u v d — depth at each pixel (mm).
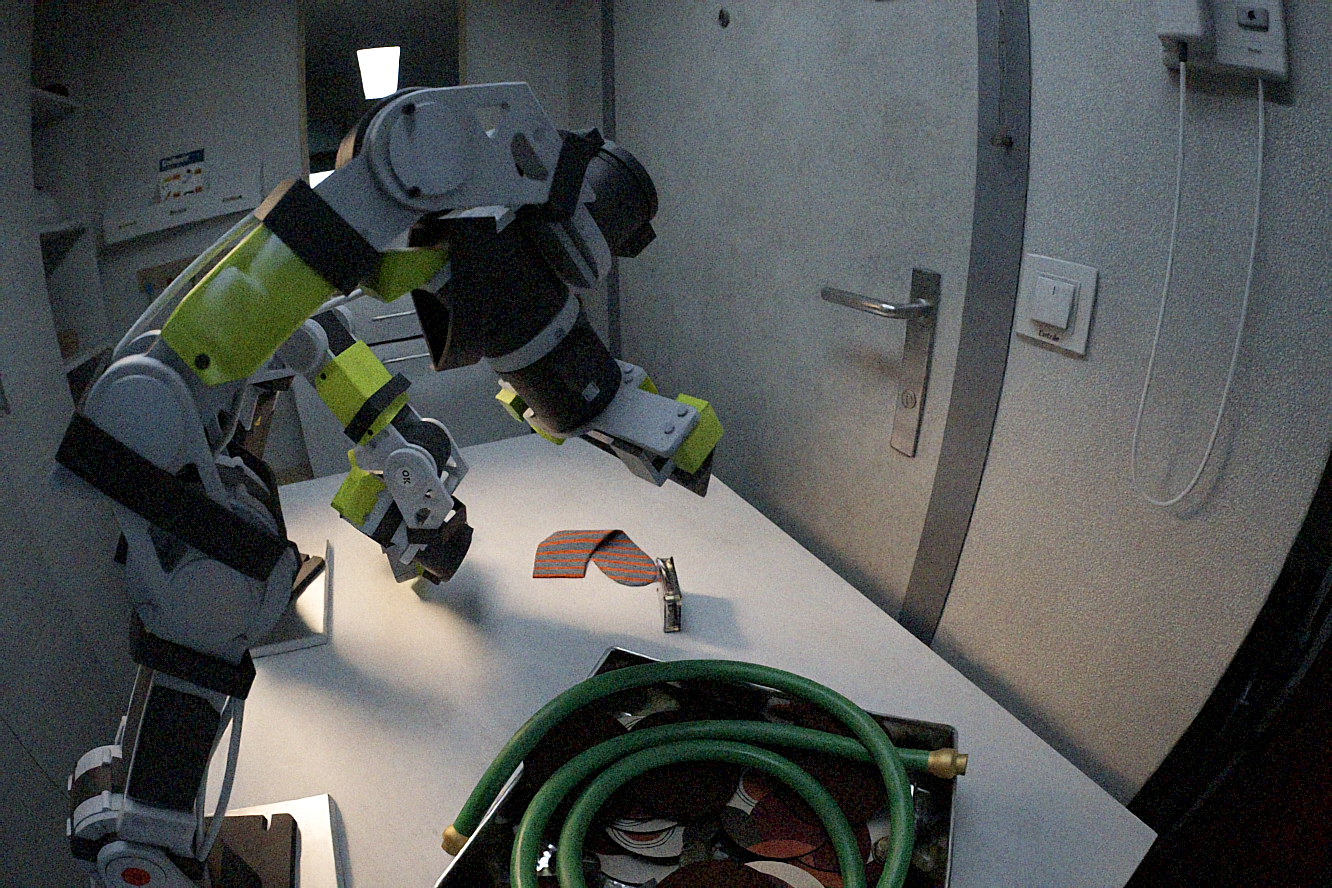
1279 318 261
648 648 559
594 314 1706
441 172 197
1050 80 401
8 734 470
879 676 505
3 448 645
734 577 663
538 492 855
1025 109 436
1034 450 529
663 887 303
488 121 1515
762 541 729
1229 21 206
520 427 1664
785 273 874
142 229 1106
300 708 457
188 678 186
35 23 688
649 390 320
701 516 788
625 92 1238
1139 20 291
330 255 185
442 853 343
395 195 190
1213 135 273
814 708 408
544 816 316
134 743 177
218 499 177
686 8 928
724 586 648
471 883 291
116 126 999
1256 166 245
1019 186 472
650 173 1213
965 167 532
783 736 379
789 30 712
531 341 265
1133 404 412
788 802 360
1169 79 290
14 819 395
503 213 235
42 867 403
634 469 308
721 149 951
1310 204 209
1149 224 358
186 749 189
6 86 530
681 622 594
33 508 727
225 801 204
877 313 635
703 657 545
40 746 546
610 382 306
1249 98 228
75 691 722
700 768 391
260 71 1158
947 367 626
